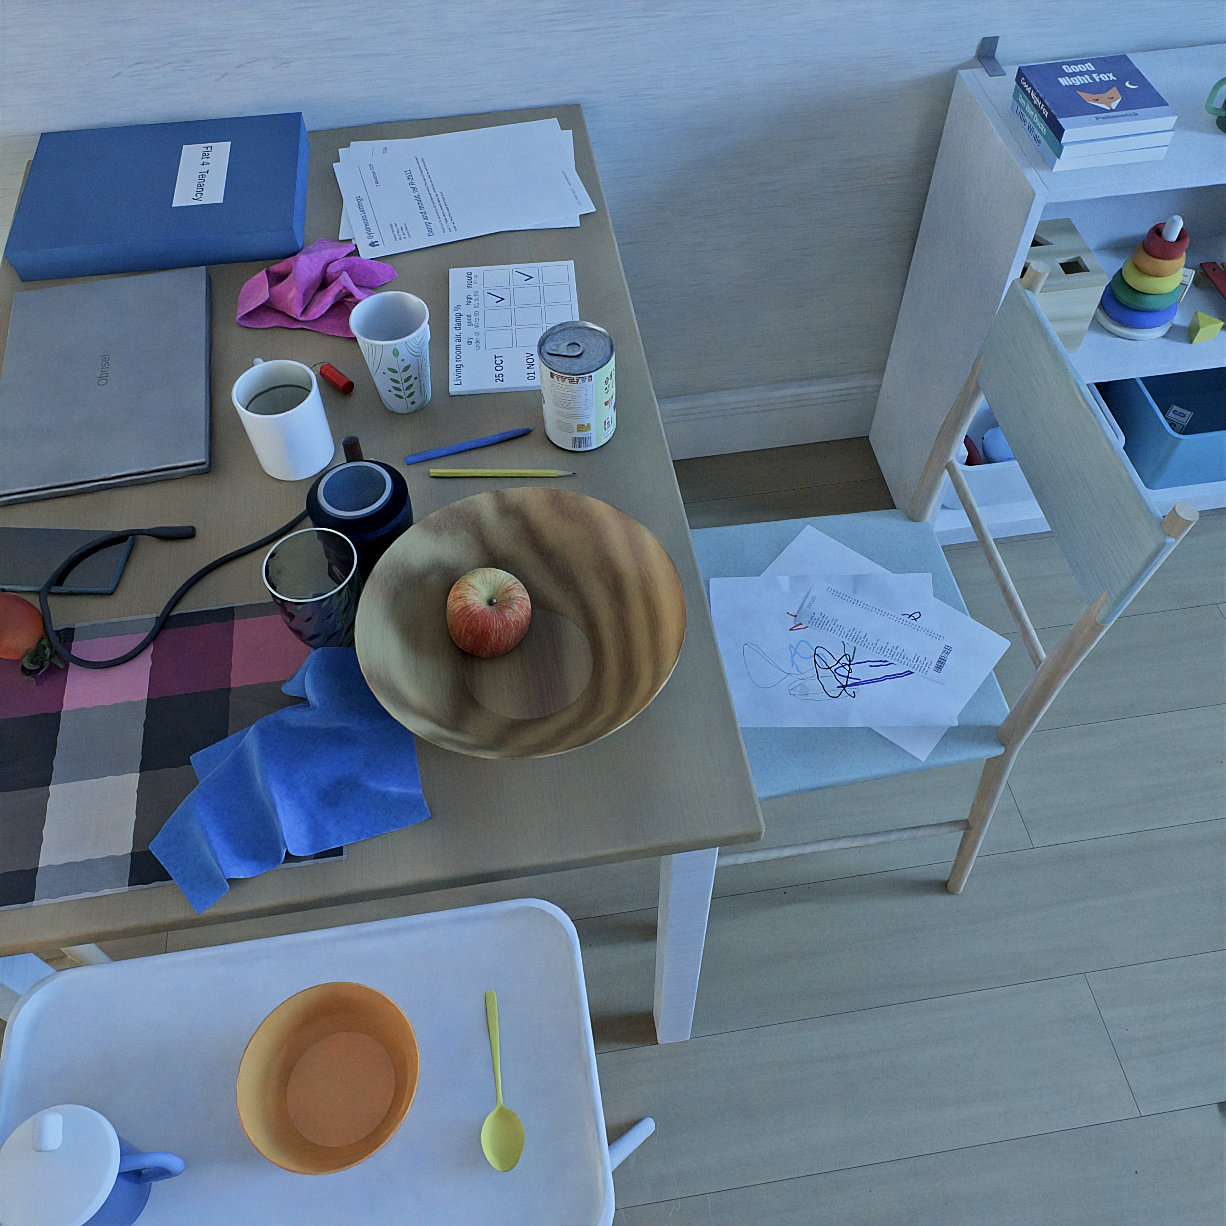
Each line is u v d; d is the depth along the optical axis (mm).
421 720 905
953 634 1366
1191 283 1820
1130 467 1031
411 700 929
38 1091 794
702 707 981
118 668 1015
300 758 947
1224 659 1871
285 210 1338
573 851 905
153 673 1011
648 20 1480
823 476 2124
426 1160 764
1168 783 1740
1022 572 1984
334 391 1221
